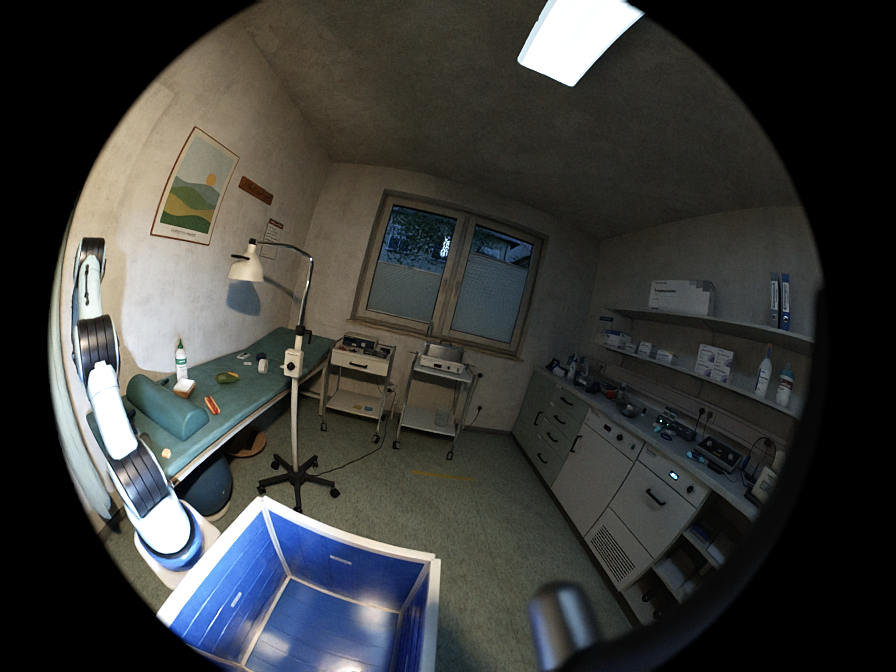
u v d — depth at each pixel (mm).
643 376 1440
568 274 2310
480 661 323
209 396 721
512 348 2510
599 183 1311
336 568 436
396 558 409
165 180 359
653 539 558
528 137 1134
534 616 56
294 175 1414
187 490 479
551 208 2035
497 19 265
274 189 1262
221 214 868
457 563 910
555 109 787
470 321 2444
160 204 397
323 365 1859
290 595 390
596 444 1256
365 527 1029
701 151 397
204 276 907
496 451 2199
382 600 465
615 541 772
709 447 610
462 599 682
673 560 424
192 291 837
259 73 412
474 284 2373
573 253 2271
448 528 1162
